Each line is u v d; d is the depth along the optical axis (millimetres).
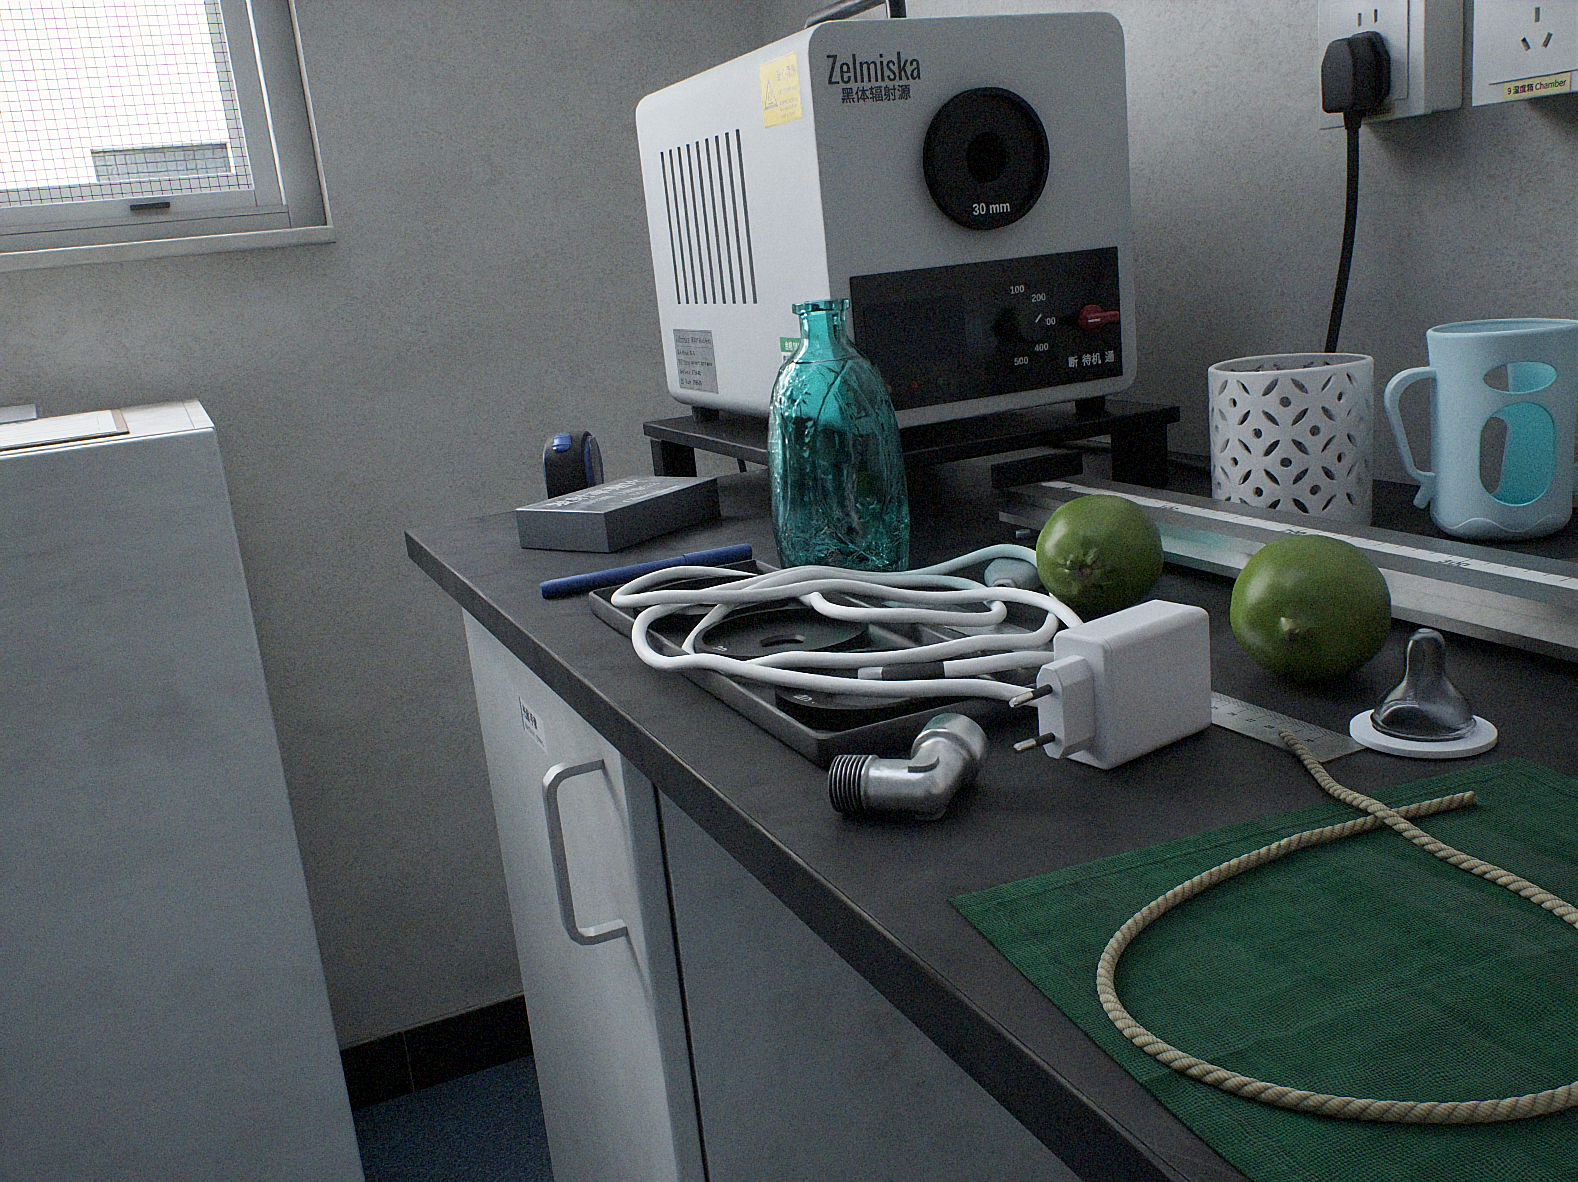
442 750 1746
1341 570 565
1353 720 536
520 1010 1843
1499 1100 306
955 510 1028
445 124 1614
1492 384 890
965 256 939
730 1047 871
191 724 1193
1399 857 431
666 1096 862
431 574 1091
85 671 1152
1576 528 800
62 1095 1205
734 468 1838
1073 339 984
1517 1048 331
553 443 1144
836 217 896
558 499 1065
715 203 1048
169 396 1547
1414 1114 306
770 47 926
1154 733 531
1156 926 404
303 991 1274
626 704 658
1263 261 1050
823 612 720
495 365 1687
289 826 1242
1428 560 649
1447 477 791
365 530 1660
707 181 1054
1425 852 432
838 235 899
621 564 961
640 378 1764
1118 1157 321
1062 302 975
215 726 1201
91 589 1142
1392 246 941
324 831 1704
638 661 726
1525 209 847
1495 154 858
